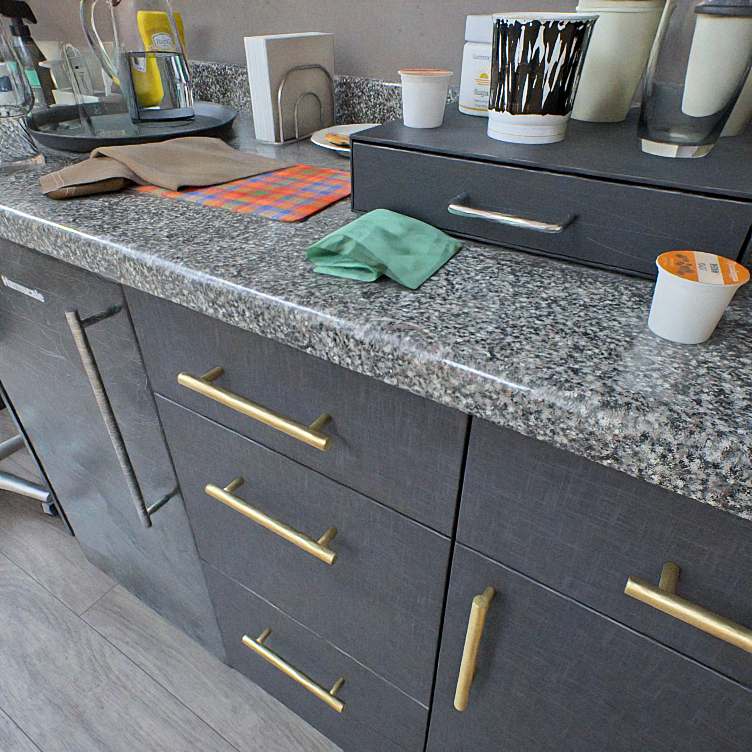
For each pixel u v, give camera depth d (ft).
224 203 1.822
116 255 1.544
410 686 2.058
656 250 1.307
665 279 1.096
